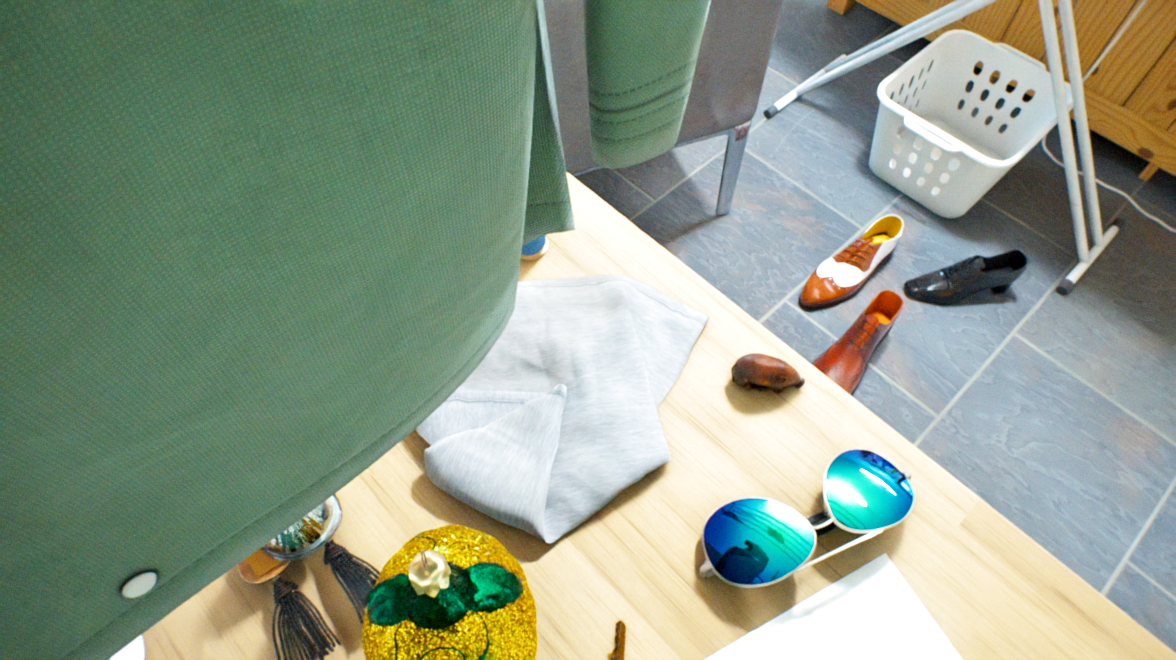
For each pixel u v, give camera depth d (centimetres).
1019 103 181.3
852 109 200.7
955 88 190.9
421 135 17.3
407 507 45.8
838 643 41.8
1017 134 185.4
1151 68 178.0
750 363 49.0
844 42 216.0
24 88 11.1
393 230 18.9
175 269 15.6
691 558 44.3
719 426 49.0
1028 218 180.5
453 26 15.8
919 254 174.2
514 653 34.3
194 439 20.1
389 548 44.5
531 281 54.8
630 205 181.5
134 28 11.9
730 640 41.9
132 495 20.2
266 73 14.2
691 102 141.9
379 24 14.7
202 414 19.5
